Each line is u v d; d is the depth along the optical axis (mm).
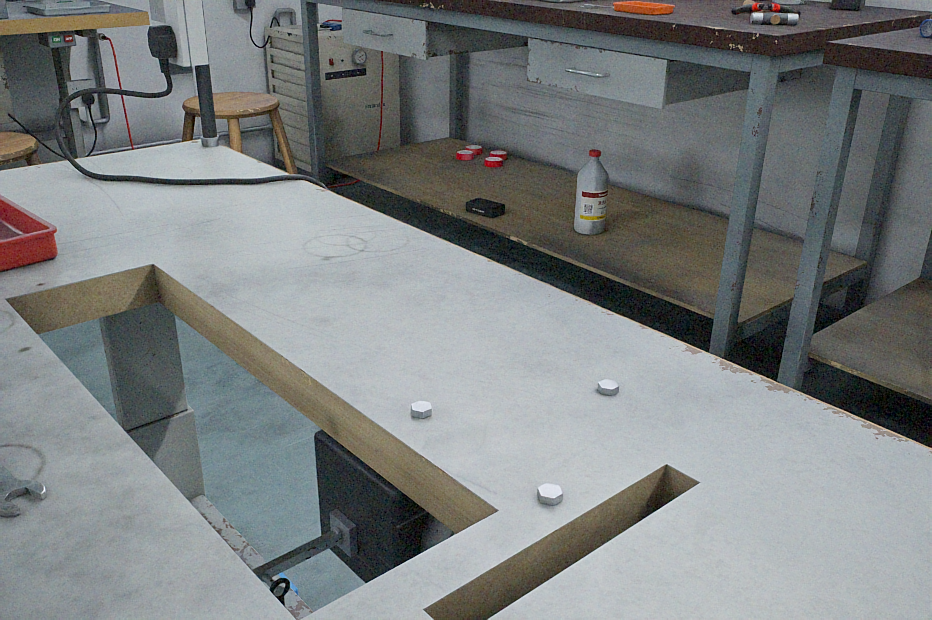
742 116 2649
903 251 2386
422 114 3845
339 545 732
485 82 3479
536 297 755
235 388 2107
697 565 448
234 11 3580
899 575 444
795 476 520
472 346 669
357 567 735
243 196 1004
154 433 1144
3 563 442
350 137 3658
